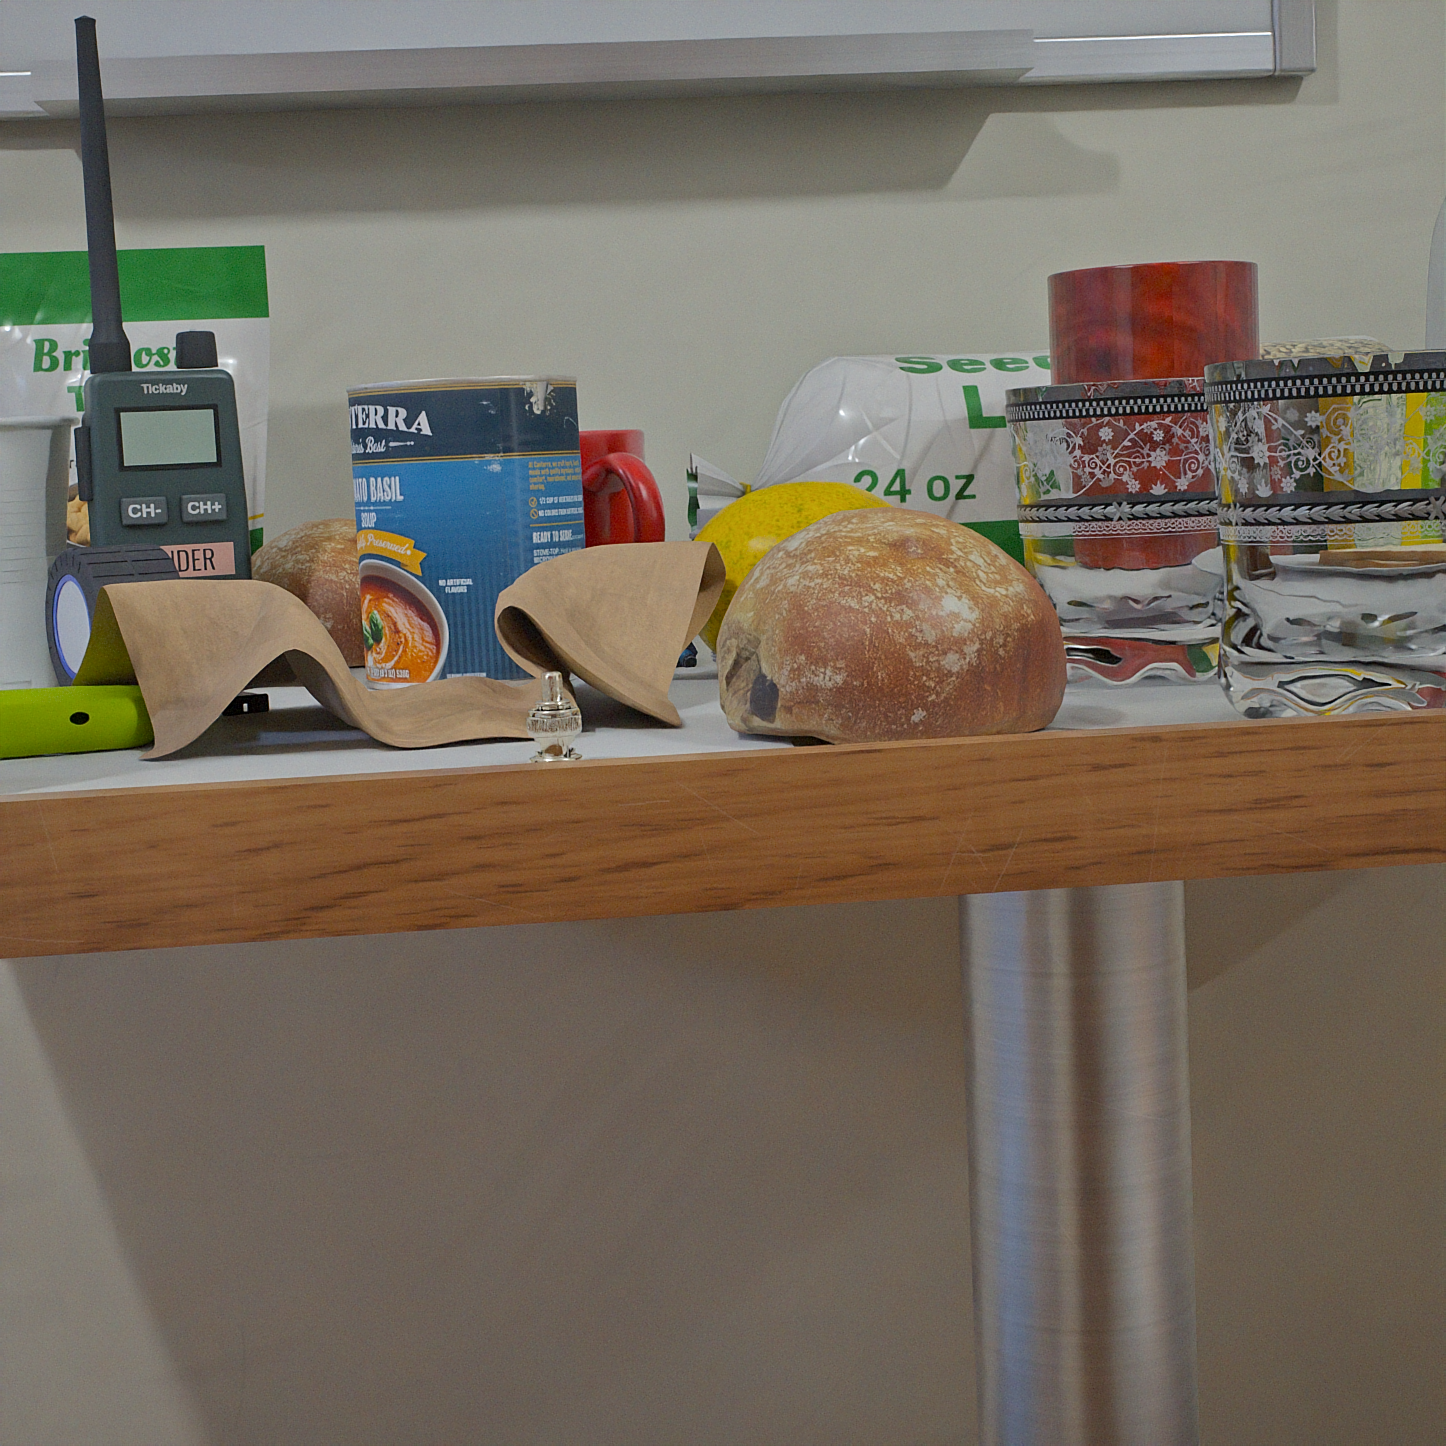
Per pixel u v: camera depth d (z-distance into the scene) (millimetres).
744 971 1228
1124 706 729
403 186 1170
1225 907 1251
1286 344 1092
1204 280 924
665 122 1179
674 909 588
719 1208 1240
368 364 1177
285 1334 1224
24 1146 1201
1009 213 1201
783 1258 1246
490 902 583
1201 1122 1262
